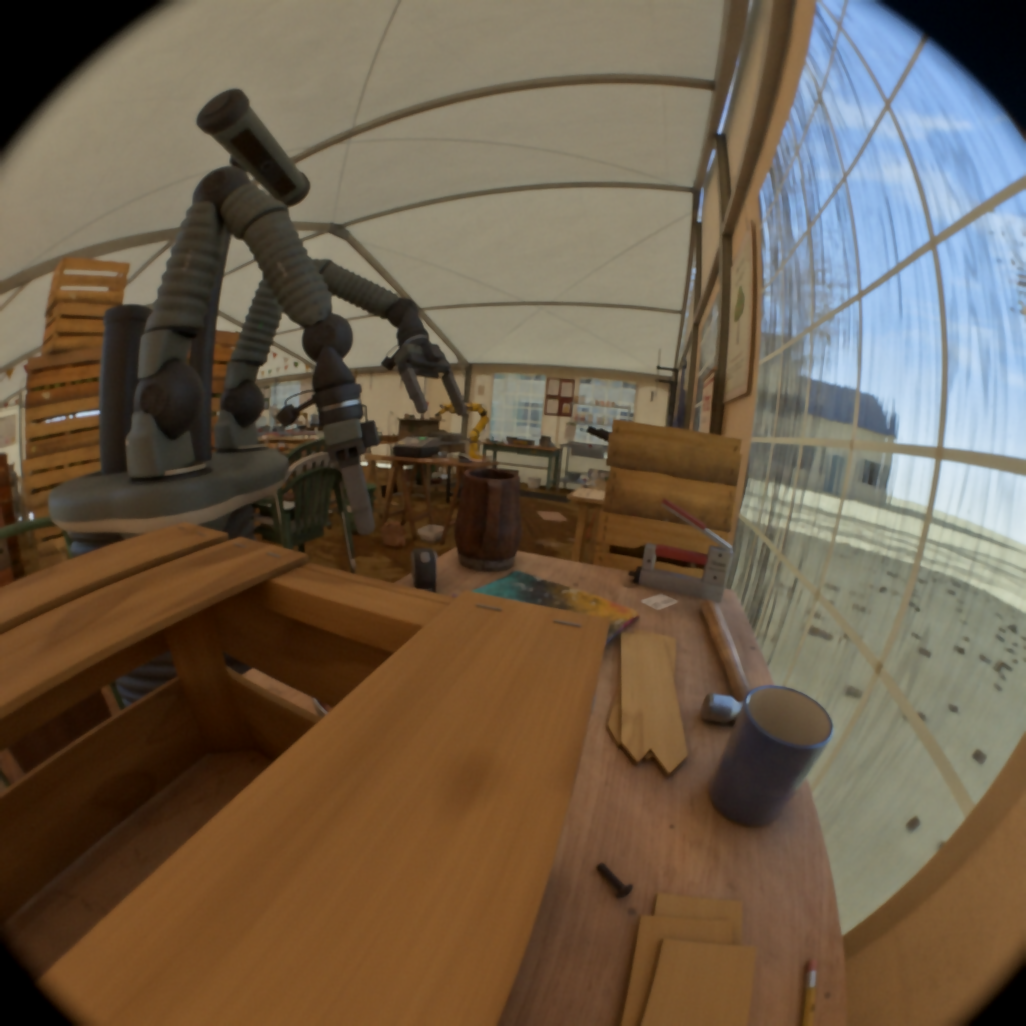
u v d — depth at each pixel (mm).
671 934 158
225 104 219
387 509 3747
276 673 227
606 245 3570
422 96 1120
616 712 385
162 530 209
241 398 690
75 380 1077
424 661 120
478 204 3196
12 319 1002
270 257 364
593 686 115
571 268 4114
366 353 7451
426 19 476
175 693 225
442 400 7898
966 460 221
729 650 478
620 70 877
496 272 4420
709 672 468
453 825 66
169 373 351
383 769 77
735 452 783
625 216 3058
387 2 329
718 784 267
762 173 788
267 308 652
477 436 5146
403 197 2949
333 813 63
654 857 226
